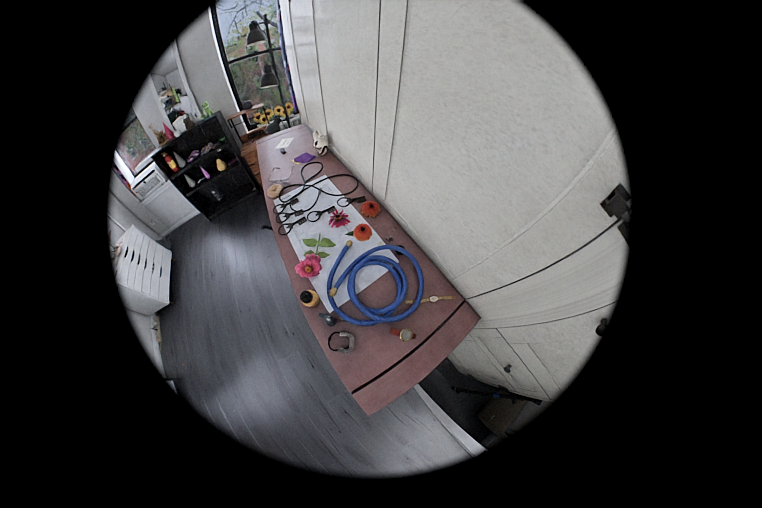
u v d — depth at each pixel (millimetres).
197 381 495
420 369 327
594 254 104
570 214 135
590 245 110
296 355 837
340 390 714
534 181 178
